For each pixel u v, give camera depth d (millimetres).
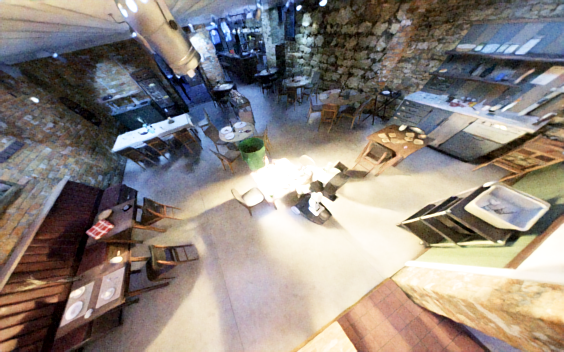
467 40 2200
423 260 1714
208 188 3196
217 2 1840
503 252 1188
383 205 2398
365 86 3886
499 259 1144
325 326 1611
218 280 2041
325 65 4603
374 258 1950
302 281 1900
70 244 2099
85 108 4089
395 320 1568
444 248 1702
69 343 1497
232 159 3059
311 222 2385
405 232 2097
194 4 1758
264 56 7604
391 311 1615
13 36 1111
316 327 1616
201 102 6741
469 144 2493
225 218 2658
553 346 726
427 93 2865
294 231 2330
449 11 2235
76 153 3116
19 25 844
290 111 4950
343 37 3751
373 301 1687
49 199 2237
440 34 2412
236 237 2401
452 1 2163
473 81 2228
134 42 4128
